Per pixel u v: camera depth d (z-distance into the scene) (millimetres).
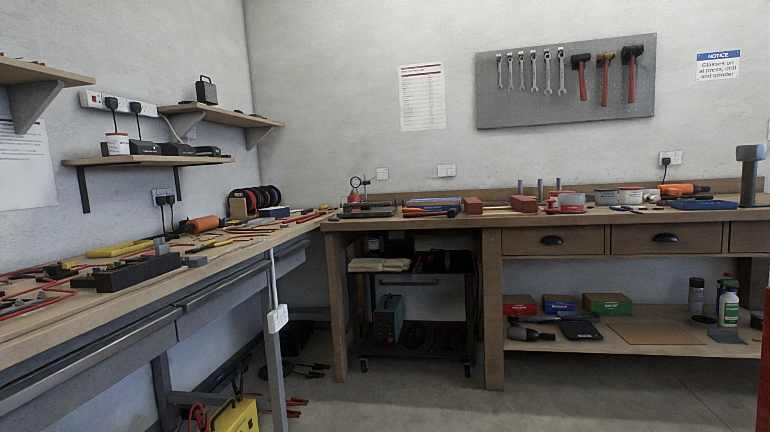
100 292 823
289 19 2444
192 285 1070
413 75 2348
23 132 1174
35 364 668
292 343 2313
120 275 836
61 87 1130
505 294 2429
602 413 1652
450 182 2396
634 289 2281
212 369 2062
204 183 2047
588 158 2229
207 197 2068
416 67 2338
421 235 2478
